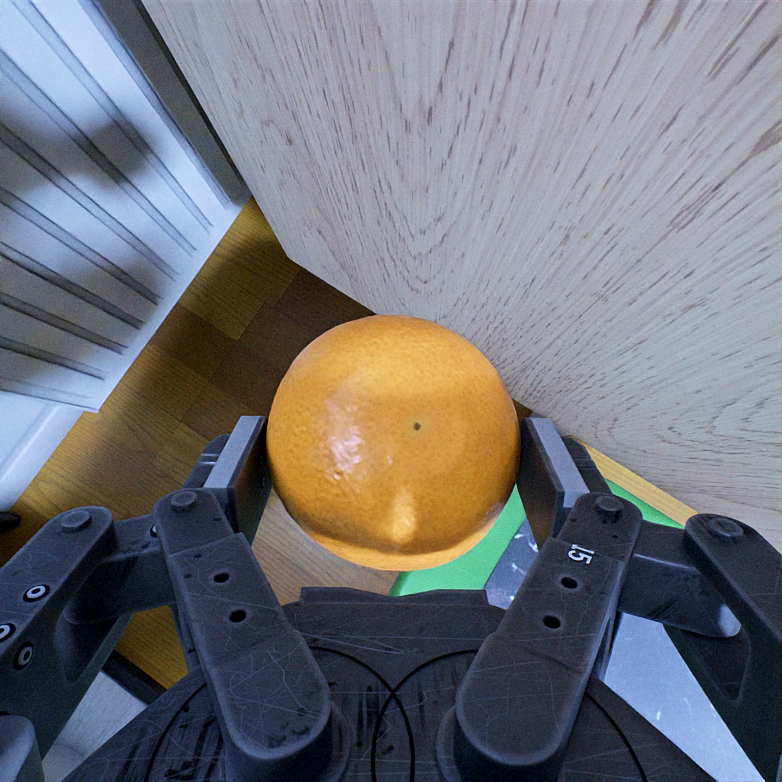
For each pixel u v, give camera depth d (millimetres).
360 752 74
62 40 398
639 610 117
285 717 69
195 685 83
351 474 135
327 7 169
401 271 342
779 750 93
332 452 136
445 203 231
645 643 315
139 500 798
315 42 188
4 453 749
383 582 764
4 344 501
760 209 142
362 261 373
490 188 201
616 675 313
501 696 71
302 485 140
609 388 313
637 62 125
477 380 145
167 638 772
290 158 289
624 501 120
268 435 149
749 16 108
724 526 110
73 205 472
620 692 312
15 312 484
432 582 326
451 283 310
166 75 482
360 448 135
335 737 75
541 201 190
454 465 136
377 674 84
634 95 132
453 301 335
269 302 825
